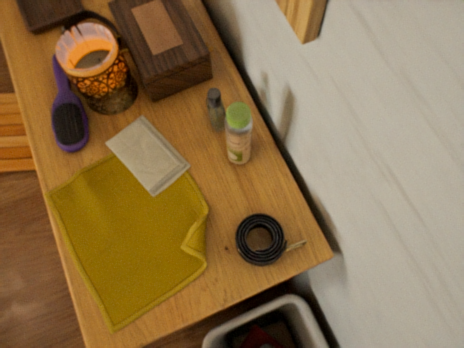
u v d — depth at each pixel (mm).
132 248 655
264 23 578
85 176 694
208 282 635
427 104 304
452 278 367
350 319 787
